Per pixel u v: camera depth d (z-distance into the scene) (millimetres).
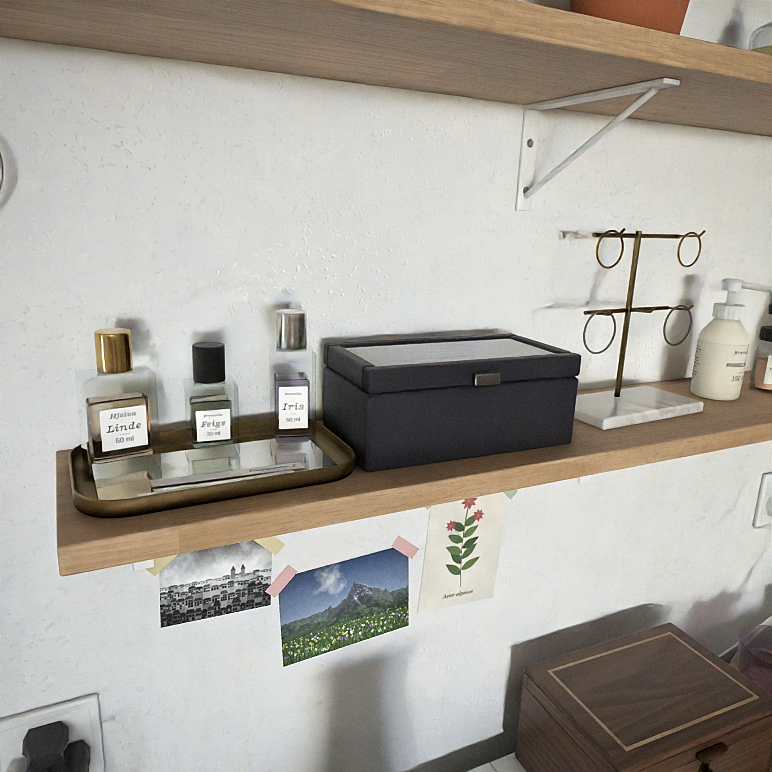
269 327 576
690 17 698
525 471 525
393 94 573
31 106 458
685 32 700
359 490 467
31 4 362
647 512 876
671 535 913
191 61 493
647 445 584
